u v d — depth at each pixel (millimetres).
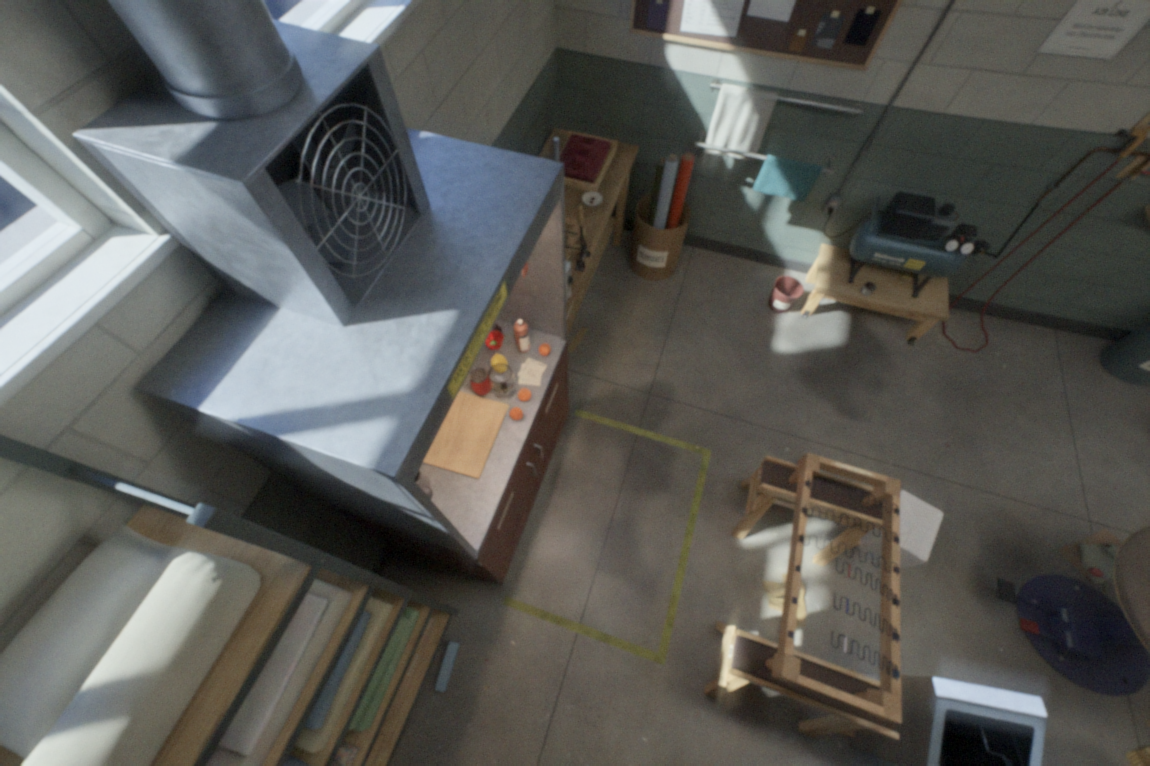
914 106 2579
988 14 2230
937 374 3235
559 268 1863
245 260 1060
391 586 1602
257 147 872
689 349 3329
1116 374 3210
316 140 1324
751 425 3052
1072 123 2461
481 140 2338
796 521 1991
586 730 2286
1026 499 2830
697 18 2546
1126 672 2403
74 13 873
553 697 2349
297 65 946
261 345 1159
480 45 2097
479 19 2036
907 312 3149
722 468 2915
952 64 2399
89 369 1029
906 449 2976
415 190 1309
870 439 3007
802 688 1873
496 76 2304
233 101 877
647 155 3287
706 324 3432
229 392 1097
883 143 2765
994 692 1770
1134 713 2352
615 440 3002
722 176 3237
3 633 1041
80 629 979
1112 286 3067
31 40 834
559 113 3241
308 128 1290
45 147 927
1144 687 2402
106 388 1069
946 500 2823
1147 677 2408
